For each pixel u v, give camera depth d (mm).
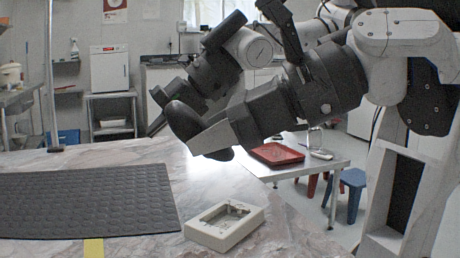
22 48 3305
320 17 715
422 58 404
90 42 3607
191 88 603
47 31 877
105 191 681
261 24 631
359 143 3582
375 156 503
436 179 389
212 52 591
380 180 498
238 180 759
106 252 467
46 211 572
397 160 502
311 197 2263
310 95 349
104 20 3597
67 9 3403
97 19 3569
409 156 446
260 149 1911
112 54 3294
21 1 3141
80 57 3606
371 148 513
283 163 1659
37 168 808
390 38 309
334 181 1764
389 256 460
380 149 495
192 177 777
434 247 1515
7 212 544
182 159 903
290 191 2394
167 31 3901
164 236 523
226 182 748
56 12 3361
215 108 4355
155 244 498
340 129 4225
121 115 3948
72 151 965
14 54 3280
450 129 381
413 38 296
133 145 1033
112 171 798
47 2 852
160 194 675
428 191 399
